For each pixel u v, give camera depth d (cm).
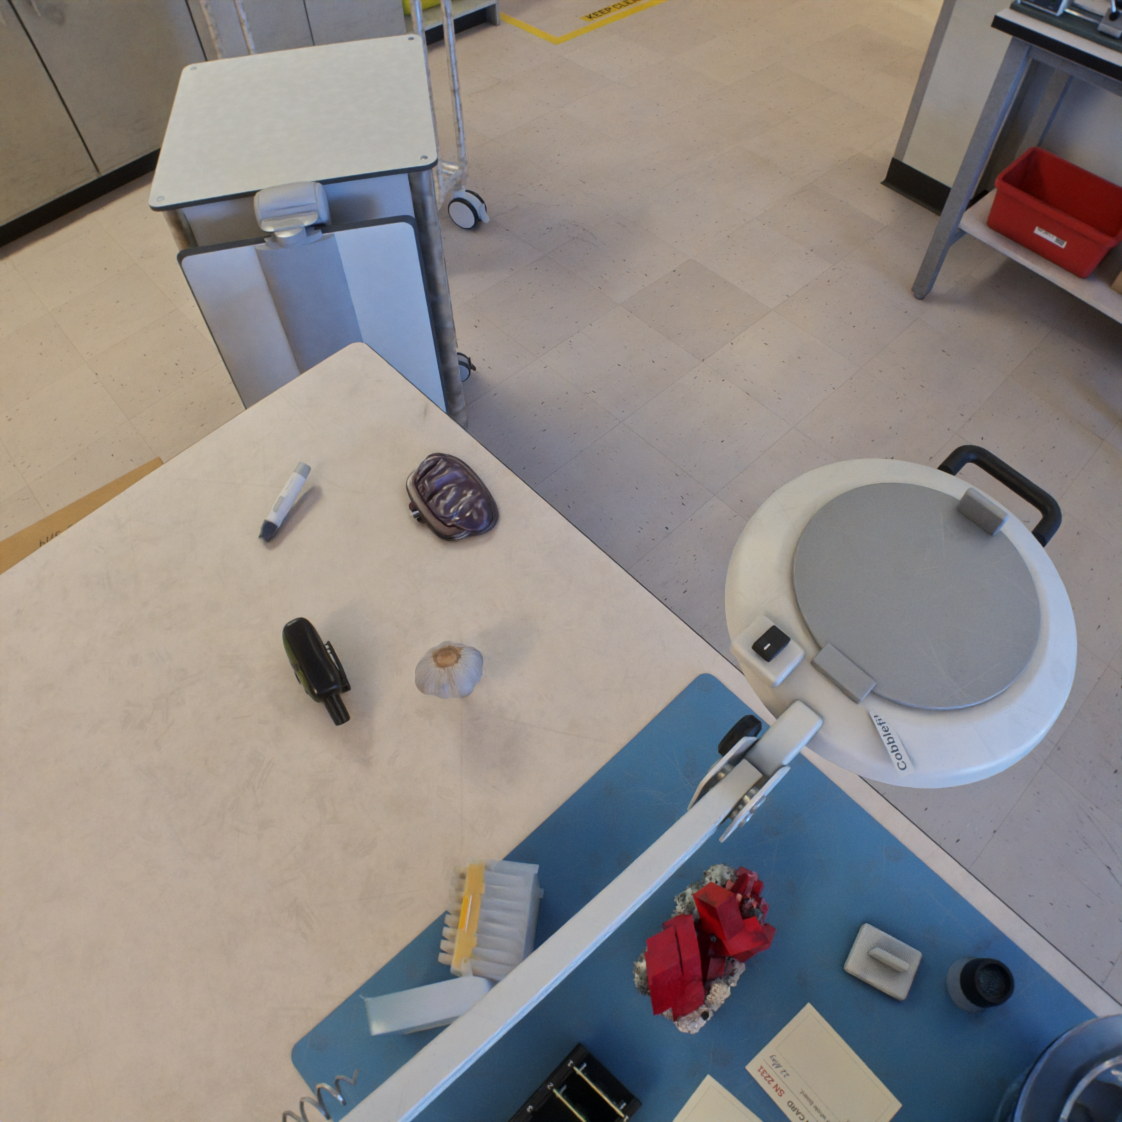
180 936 64.7
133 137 245.4
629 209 249.0
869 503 45.7
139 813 70.3
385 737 74.9
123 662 78.5
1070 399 208.1
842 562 43.6
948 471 49.5
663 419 202.1
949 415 204.1
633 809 71.3
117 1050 59.7
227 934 65.0
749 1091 58.8
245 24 209.6
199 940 64.6
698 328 219.8
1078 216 212.7
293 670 78.4
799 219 247.7
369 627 81.0
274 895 66.9
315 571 84.5
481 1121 57.7
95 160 241.2
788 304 225.7
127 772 72.4
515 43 312.1
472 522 85.9
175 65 240.2
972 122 224.5
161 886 66.9
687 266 234.0
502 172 260.2
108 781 71.9
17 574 83.9
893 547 44.1
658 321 221.2
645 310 223.5
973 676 39.9
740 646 40.9
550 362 212.5
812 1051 60.2
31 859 67.7
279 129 120.4
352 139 118.2
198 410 204.1
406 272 119.3
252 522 87.8
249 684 77.5
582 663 79.1
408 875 68.1
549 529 87.4
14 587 83.0
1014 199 201.4
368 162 114.6
